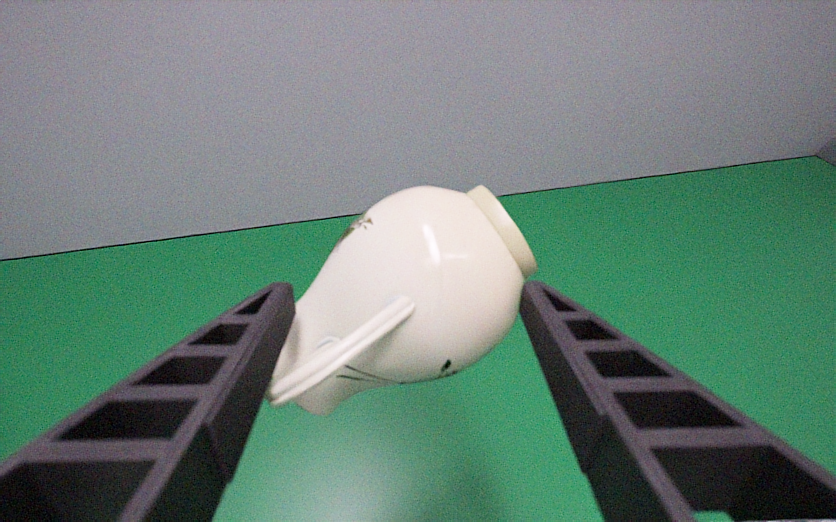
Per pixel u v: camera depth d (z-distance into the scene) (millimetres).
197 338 88
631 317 429
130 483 62
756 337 418
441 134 477
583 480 311
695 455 64
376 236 111
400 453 318
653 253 504
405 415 340
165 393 72
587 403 75
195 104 381
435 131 472
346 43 378
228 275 441
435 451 320
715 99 556
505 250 115
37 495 61
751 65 530
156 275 435
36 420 321
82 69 338
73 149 380
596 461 73
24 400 332
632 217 555
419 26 385
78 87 346
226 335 96
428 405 347
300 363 116
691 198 596
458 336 108
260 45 360
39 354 362
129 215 442
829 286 478
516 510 294
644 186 613
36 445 61
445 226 108
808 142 683
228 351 84
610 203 576
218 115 393
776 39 511
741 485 69
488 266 108
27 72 329
